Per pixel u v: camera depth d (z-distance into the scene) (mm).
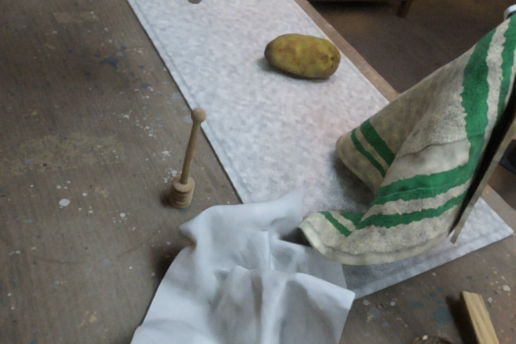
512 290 457
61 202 395
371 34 2892
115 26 603
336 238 370
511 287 459
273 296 306
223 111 531
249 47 644
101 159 440
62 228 378
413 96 400
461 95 311
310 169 500
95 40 571
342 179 502
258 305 307
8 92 471
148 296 356
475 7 3738
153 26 620
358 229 343
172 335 308
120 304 346
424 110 383
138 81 536
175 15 654
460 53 3035
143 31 612
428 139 320
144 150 462
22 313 324
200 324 346
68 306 336
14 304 327
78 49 549
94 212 397
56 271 352
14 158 415
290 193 403
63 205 394
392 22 3105
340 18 2941
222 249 376
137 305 349
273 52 590
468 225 502
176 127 498
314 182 487
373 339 380
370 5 3213
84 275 355
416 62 2780
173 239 398
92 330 328
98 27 592
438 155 316
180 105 525
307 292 308
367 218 342
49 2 603
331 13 2959
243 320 312
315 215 397
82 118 472
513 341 414
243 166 477
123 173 435
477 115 311
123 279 361
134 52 574
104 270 362
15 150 422
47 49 535
